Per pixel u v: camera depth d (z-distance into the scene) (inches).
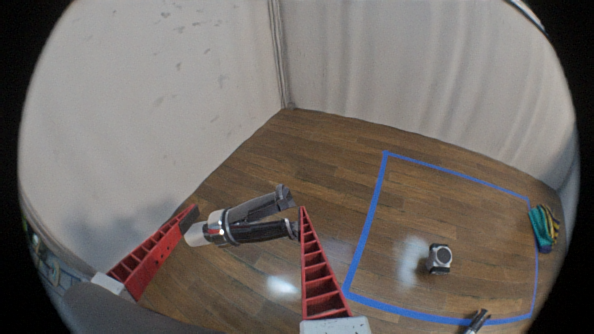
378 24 19.63
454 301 10.34
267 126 30.51
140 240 15.42
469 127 21.62
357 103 28.93
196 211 6.01
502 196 16.51
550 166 13.36
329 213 18.37
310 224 5.14
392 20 18.48
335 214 18.23
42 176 4.99
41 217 4.56
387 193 19.44
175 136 17.49
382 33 20.22
